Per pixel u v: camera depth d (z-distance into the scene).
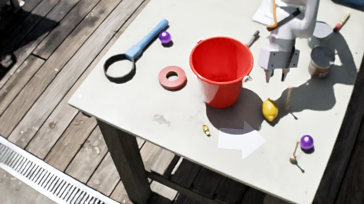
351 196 1.993
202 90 1.242
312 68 1.328
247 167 1.177
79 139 2.245
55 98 2.408
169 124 1.268
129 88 1.349
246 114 1.278
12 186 2.086
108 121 1.282
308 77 1.351
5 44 2.690
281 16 1.123
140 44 1.421
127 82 1.363
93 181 2.100
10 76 2.526
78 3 2.880
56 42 2.669
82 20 2.791
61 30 2.731
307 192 1.123
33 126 2.301
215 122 1.266
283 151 1.201
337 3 1.556
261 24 1.494
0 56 2.628
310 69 1.343
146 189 1.955
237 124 1.259
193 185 1.813
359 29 1.474
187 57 1.414
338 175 2.065
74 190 2.100
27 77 2.510
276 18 1.132
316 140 1.216
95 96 1.336
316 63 1.289
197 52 1.227
